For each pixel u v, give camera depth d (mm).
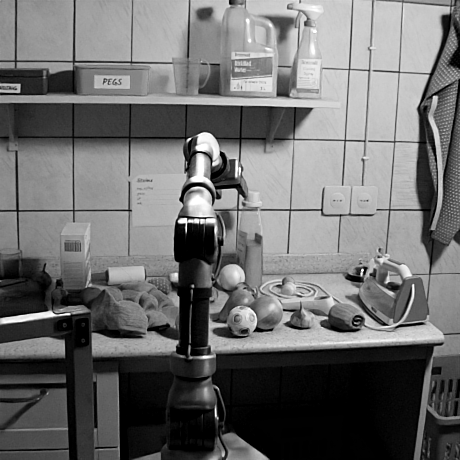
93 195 2147
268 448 2433
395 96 2239
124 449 2105
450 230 2263
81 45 2046
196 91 2132
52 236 2152
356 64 2195
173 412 1258
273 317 1784
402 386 2014
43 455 1725
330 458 2377
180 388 1256
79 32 2037
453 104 2192
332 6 2143
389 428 2098
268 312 1780
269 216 2254
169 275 2170
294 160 2228
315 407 2429
